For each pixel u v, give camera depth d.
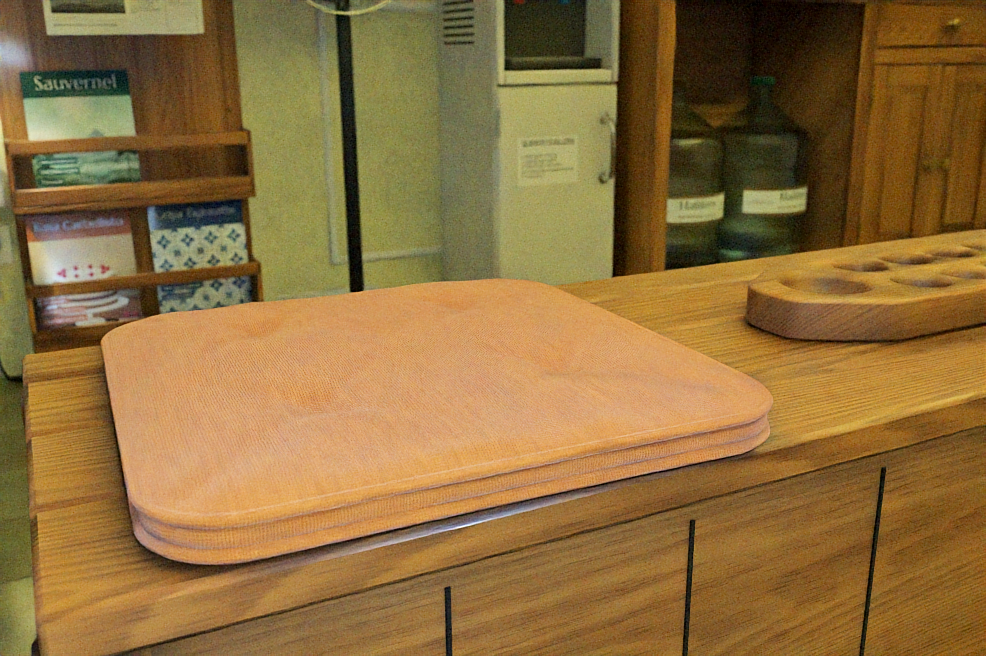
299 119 2.235
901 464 0.666
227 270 2.148
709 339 0.783
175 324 0.694
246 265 2.164
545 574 0.545
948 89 2.563
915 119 2.537
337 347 0.625
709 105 2.744
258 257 2.273
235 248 2.205
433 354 0.613
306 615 0.481
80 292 2.018
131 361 0.628
